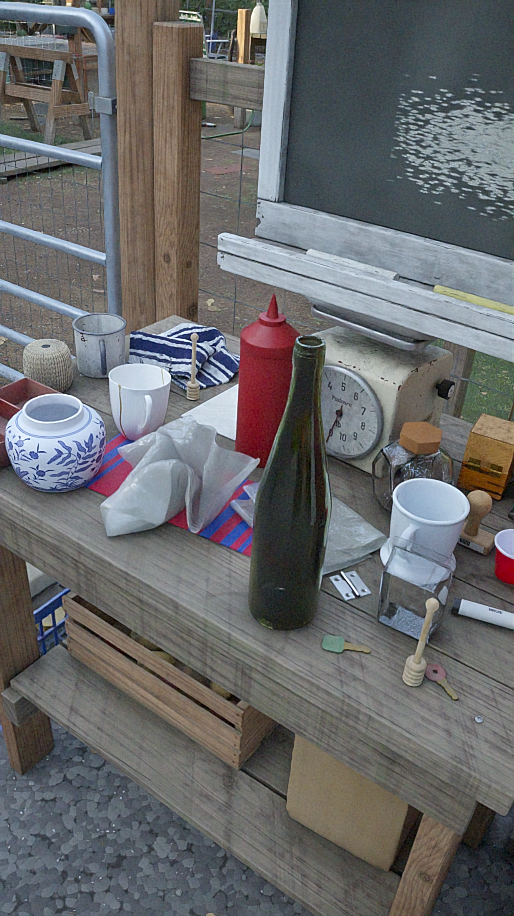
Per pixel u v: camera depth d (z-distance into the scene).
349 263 0.544
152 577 0.875
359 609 0.853
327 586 0.879
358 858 1.131
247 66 1.590
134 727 1.305
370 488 1.046
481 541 0.934
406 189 0.525
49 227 4.507
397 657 0.794
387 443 1.022
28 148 2.094
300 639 0.808
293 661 0.782
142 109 1.747
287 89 0.540
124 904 1.331
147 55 1.684
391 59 0.492
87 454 0.970
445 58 0.471
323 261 0.532
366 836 1.083
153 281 1.982
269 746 1.289
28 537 1.032
